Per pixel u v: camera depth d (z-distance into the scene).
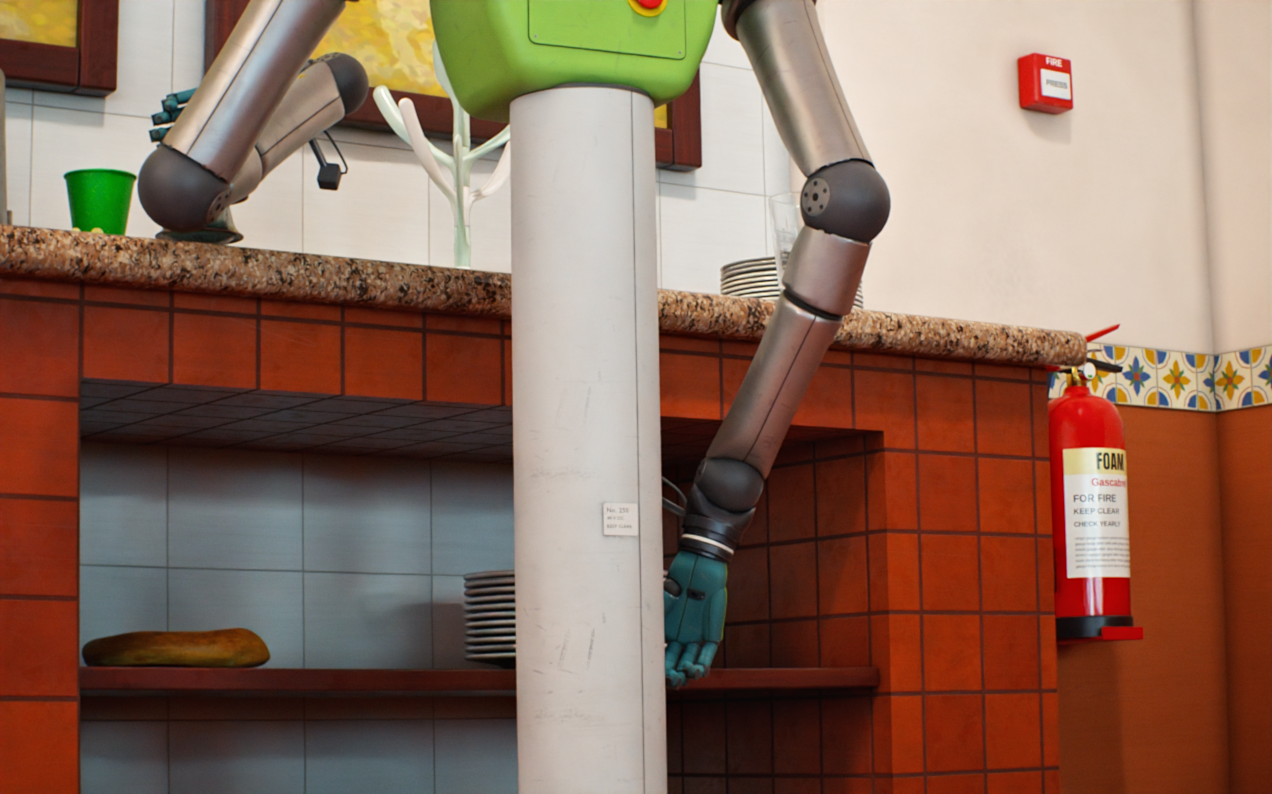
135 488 3.236
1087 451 3.854
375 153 3.500
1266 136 4.205
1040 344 3.340
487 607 3.145
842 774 3.258
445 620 3.476
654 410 2.533
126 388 2.710
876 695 3.211
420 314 2.860
